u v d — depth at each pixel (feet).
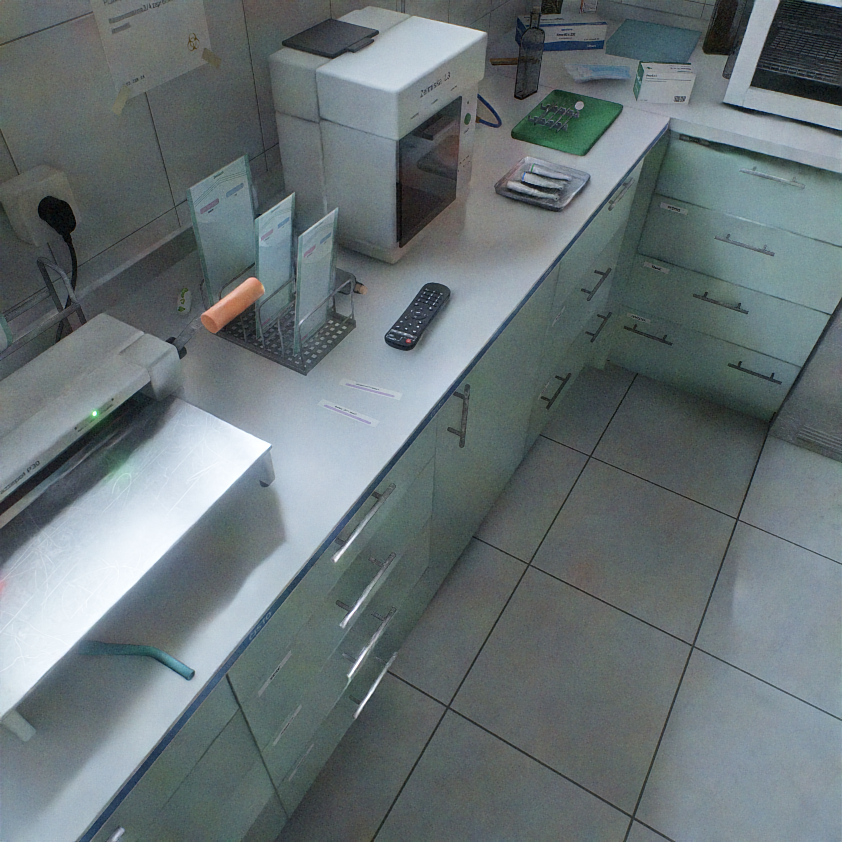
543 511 6.707
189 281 4.157
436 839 4.825
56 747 2.380
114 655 2.602
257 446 2.935
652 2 7.104
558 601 6.067
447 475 4.688
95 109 3.477
